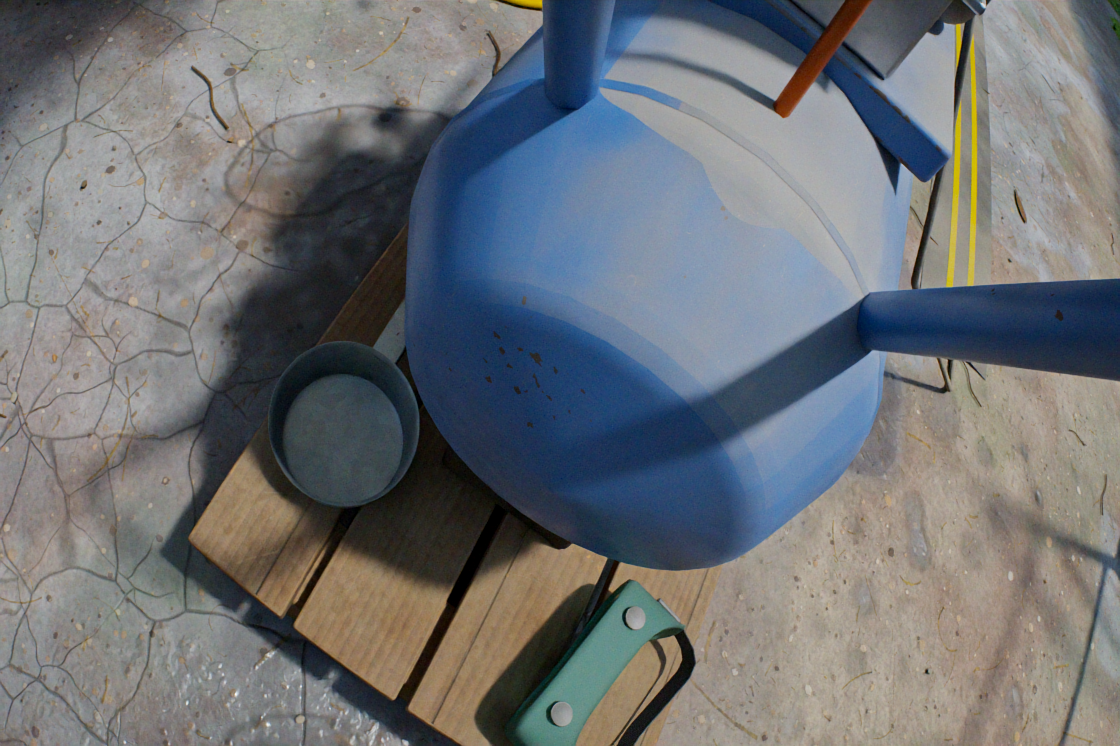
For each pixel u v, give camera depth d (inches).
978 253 47.32
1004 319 6.49
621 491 11.66
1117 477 45.67
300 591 19.35
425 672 19.11
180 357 25.05
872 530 33.79
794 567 31.31
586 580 21.83
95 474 22.11
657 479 11.15
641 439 10.65
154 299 25.43
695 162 9.63
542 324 10.14
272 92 31.16
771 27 11.45
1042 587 37.34
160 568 21.95
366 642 18.78
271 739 21.26
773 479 10.83
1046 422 43.62
